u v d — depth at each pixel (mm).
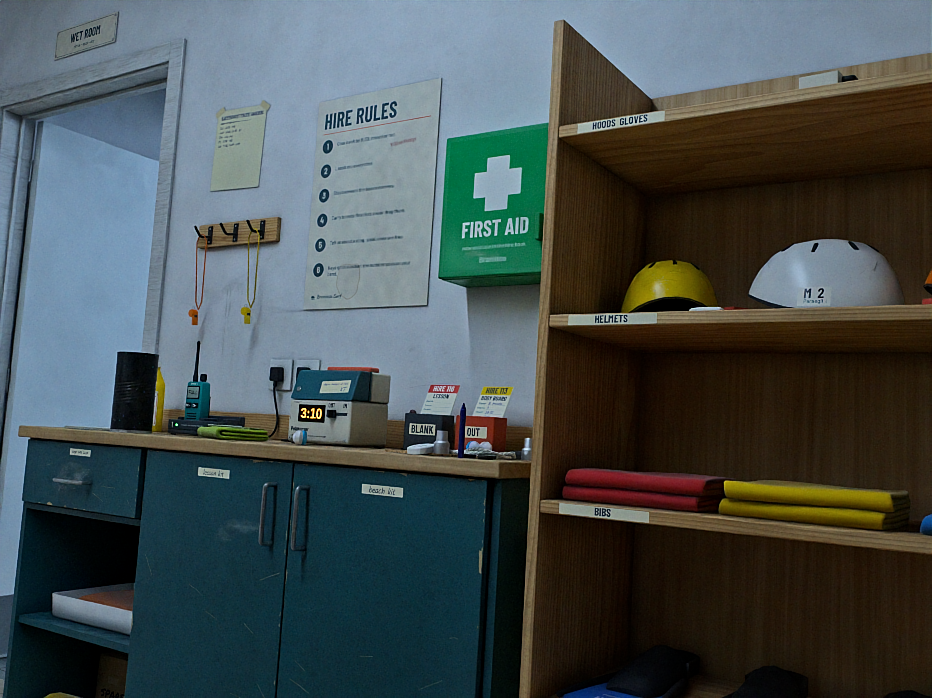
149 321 2826
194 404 2361
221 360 2647
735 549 1767
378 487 1725
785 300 1435
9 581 3429
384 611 1684
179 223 2823
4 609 3411
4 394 3463
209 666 1917
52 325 3584
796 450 1726
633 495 1494
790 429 1737
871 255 1416
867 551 1639
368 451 1742
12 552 3440
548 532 1569
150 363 2262
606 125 1556
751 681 1545
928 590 1579
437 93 2313
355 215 2418
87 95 3254
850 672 1631
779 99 1397
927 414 1611
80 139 3692
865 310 1294
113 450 2177
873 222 1698
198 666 1935
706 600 1787
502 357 2121
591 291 1718
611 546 1789
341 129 2483
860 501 1304
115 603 2318
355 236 2410
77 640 2497
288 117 2610
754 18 1881
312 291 2472
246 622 1873
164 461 2071
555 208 1597
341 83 2510
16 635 2351
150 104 4380
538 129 1996
